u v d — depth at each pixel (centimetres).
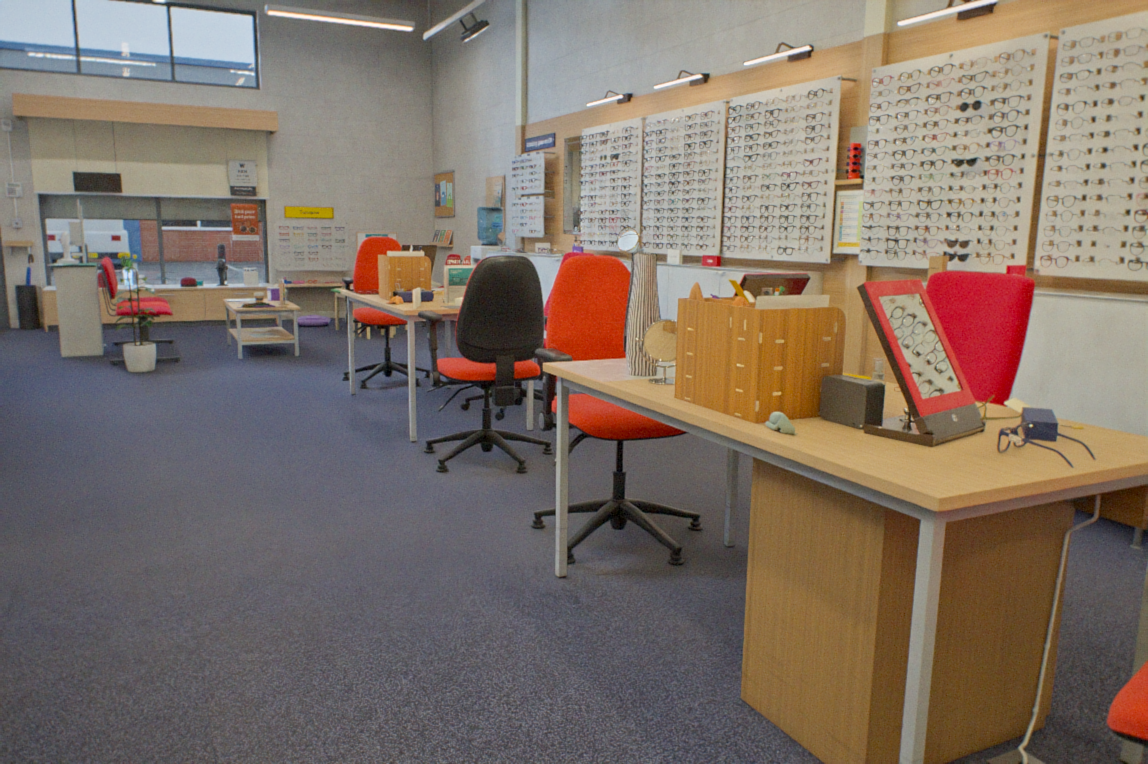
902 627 180.8
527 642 249.7
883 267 468.0
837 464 166.9
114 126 981.6
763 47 545.8
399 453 456.3
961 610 188.3
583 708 215.7
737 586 291.2
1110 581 299.8
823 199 488.2
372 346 863.3
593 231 734.7
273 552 315.7
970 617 190.1
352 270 1126.9
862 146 469.4
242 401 585.2
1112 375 330.9
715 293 555.0
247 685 224.2
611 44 714.1
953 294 288.4
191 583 287.4
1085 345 339.5
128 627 255.5
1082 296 341.4
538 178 826.2
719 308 209.6
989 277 276.4
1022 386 365.1
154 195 1010.1
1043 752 200.0
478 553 317.5
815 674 194.8
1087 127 351.5
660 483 408.7
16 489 385.8
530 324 415.4
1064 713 216.4
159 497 377.3
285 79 1053.8
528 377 427.5
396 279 519.5
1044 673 205.8
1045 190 369.4
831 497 186.4
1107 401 333.3
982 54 392.0
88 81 964.9
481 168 996.0
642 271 254.7
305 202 1087.4
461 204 1064.5
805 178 500.0
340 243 1102.9
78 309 768.0
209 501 372.8
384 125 1114.5
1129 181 335.7
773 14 535.5
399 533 337.1
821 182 483.8
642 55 672.9
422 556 313.9
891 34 452.5
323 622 260.5
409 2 1103.0
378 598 277.9
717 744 201.3
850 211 475.8
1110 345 330.8
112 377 669.4
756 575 211.6
